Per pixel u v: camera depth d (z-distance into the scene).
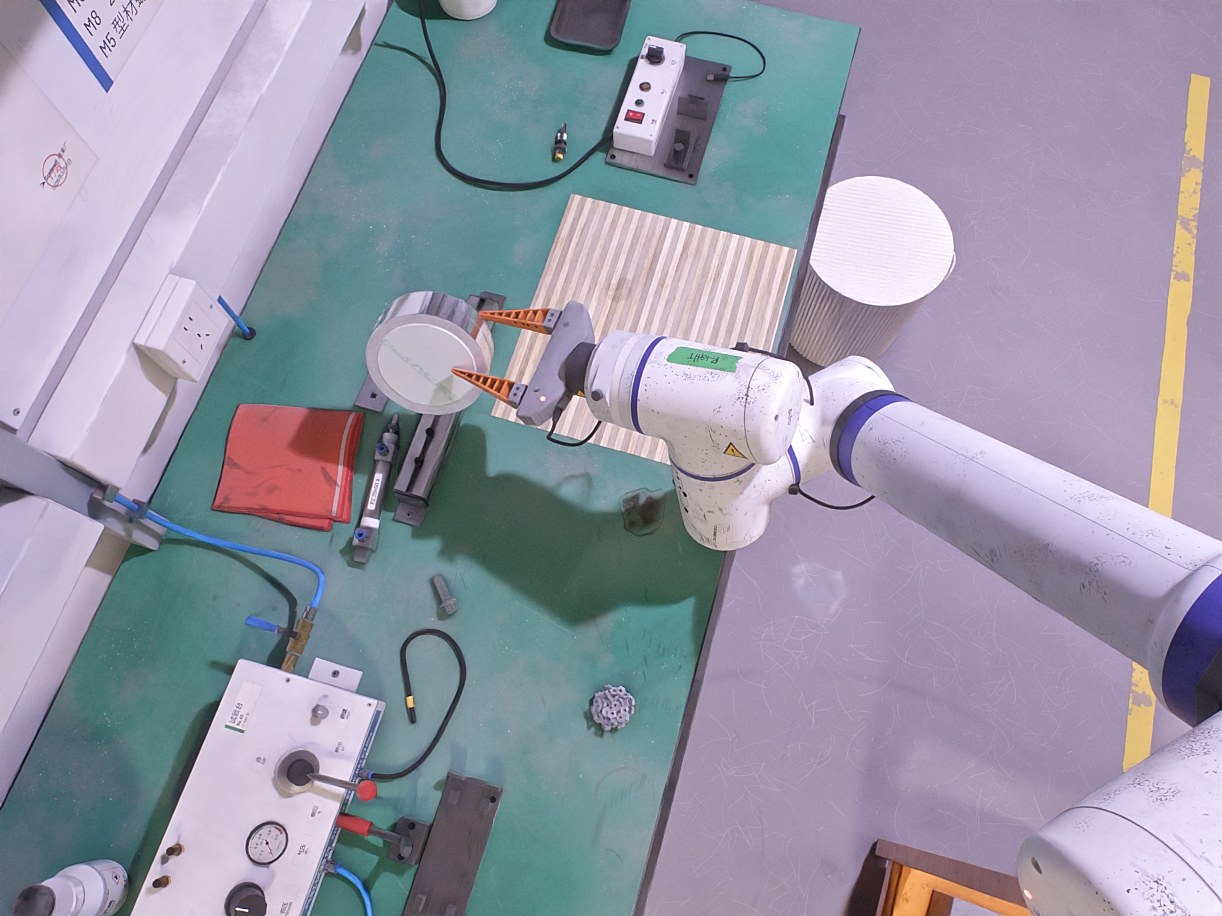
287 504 1.092
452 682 1.029
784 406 0.784
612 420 0.866
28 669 0.887
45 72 0.761
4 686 0.860
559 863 0.965
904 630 1.861
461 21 1.352
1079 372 2.056
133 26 0.845
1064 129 2.282
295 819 0.917
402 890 0.957
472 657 1.038
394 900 0.954
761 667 1.836
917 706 1.810
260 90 1.012
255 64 1.025
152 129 0.909
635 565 1.074
